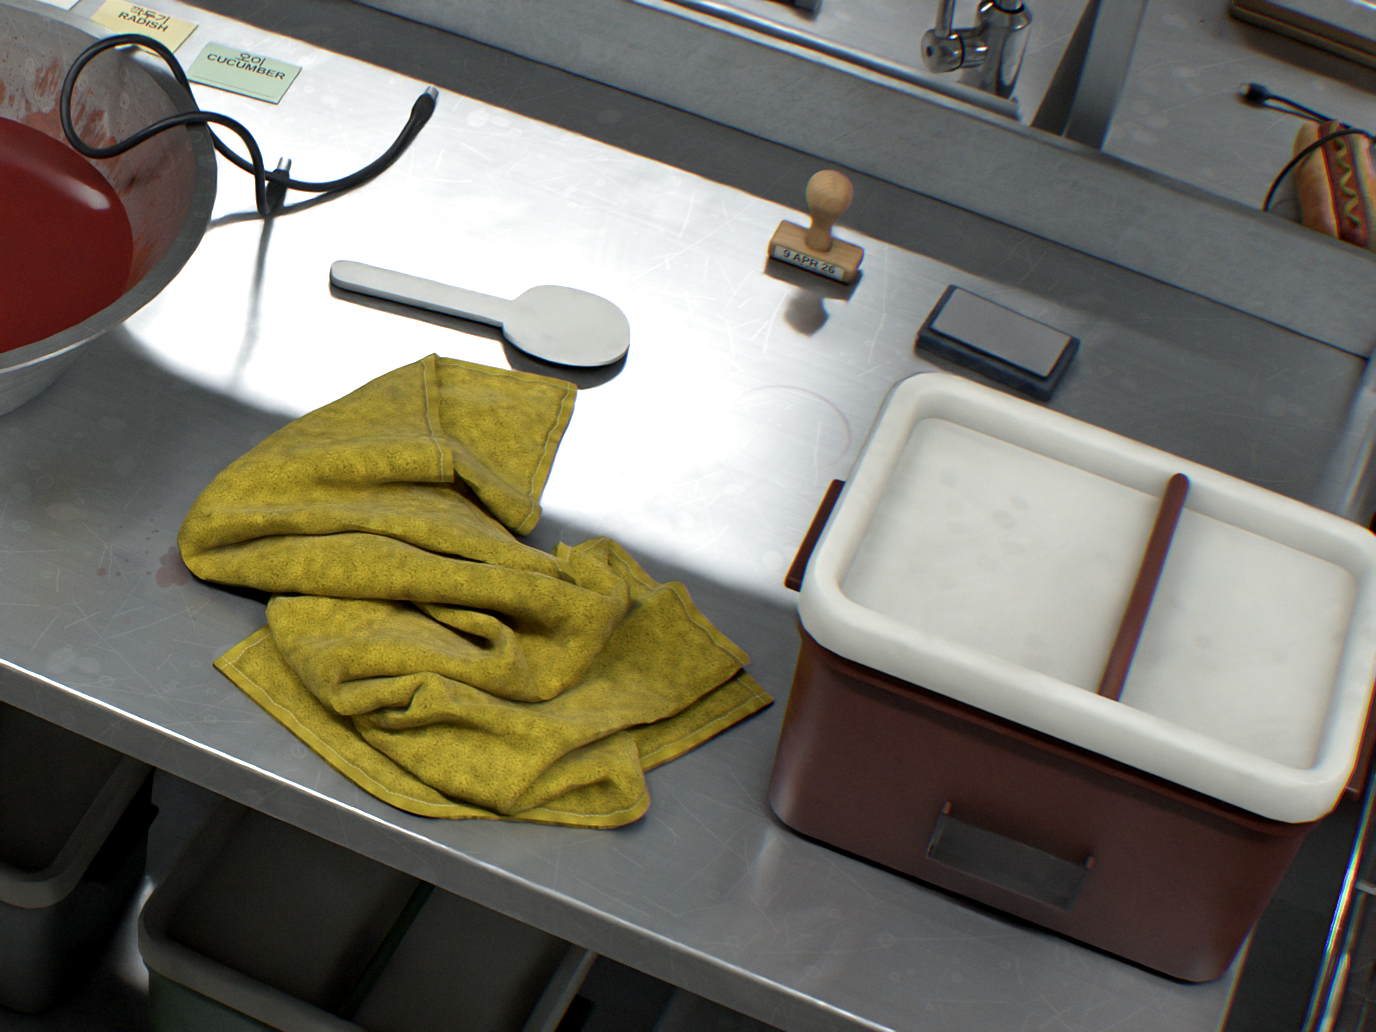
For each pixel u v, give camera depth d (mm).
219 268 1885
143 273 1748
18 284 1781
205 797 2377
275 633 1630
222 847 2123
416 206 1937
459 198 1945
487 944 2069
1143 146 2019
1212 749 1354
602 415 1792
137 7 2095
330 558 1632
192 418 1781
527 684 1591
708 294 1880
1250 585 1466
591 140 1997
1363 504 1640
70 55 1873
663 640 1638
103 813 2121
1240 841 1385
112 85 1855
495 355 1830
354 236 1912
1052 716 1385
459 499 1700
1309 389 1832
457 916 2087
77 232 1819
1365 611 1426
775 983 1481
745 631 1662
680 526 1723
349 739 1592
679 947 1499
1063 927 1492
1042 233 1932
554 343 1829
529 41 2052
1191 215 1859
